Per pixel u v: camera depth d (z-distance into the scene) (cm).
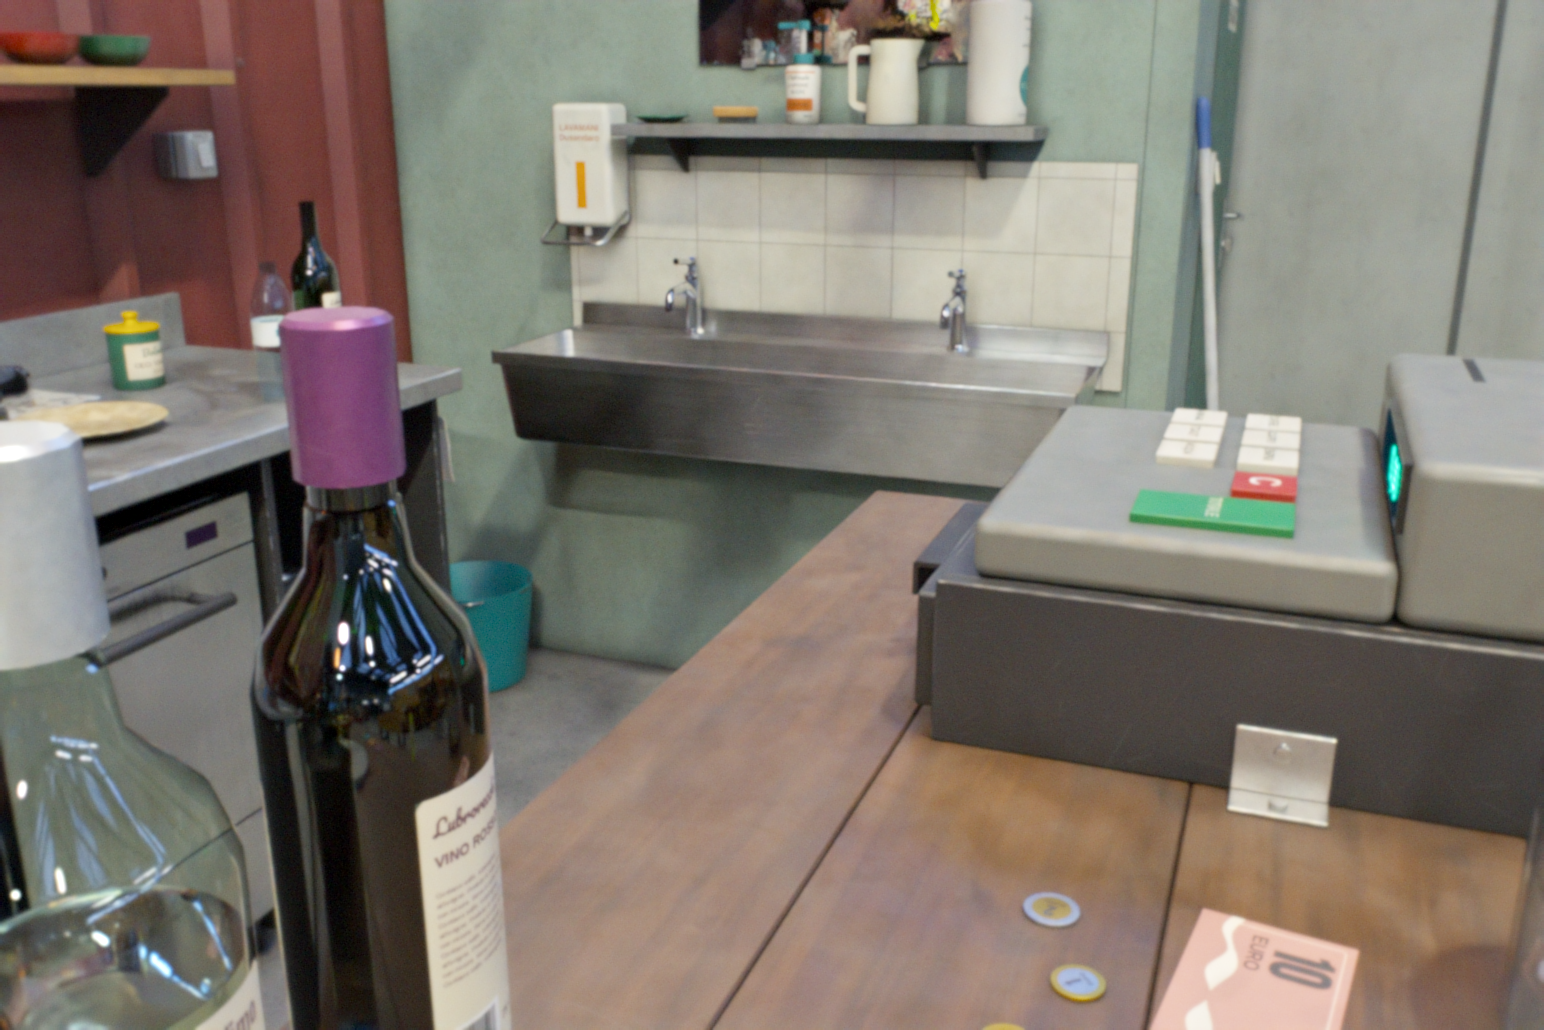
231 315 279.3
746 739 79.6
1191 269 301.5
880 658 91.0
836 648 92.7
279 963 222.1
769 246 295.1
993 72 257.0
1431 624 68.8
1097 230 269.5
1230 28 337.9
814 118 275.9
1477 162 387.1
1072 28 261.7
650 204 302.4
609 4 294.0
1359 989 57.4
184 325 267.8
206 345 273.7
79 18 234.8
